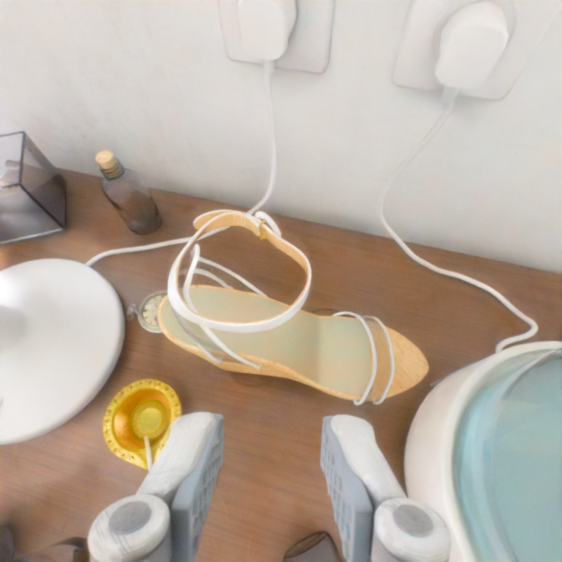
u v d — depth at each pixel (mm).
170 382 318
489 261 369
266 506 274
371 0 218
